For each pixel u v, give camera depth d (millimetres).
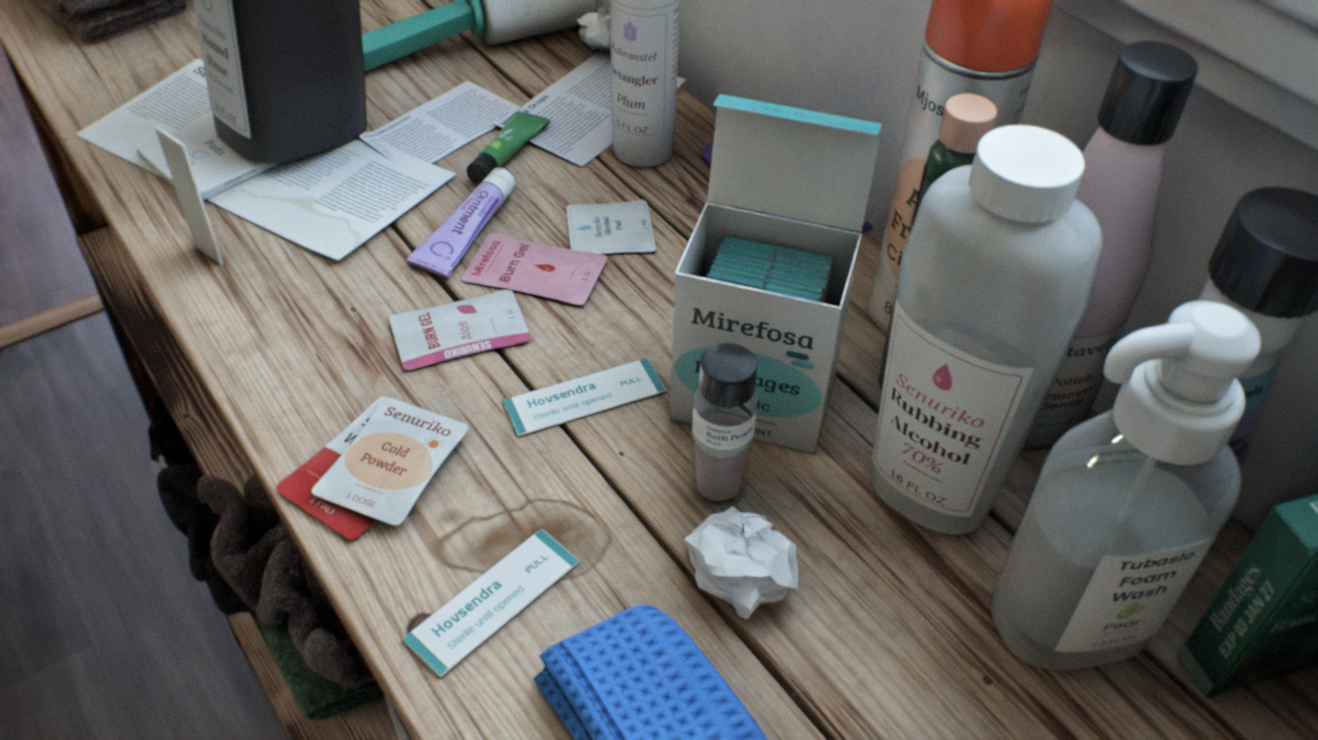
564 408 599
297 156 729
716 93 842
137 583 1656
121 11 840
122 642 1590
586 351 631
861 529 552
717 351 508
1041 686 496
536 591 521
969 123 488
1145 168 474
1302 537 419
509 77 823
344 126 744
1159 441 407
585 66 829
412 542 541
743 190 552
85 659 1571
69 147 752
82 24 831
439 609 514
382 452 566
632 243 691
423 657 497
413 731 477
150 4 850
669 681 471
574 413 597
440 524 549
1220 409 398
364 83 751
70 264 2130
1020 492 569
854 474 575
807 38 731
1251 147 509
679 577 531
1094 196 485
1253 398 486
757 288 541
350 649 730
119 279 1038
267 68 684
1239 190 523
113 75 811
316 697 740
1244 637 460
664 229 705
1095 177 481
